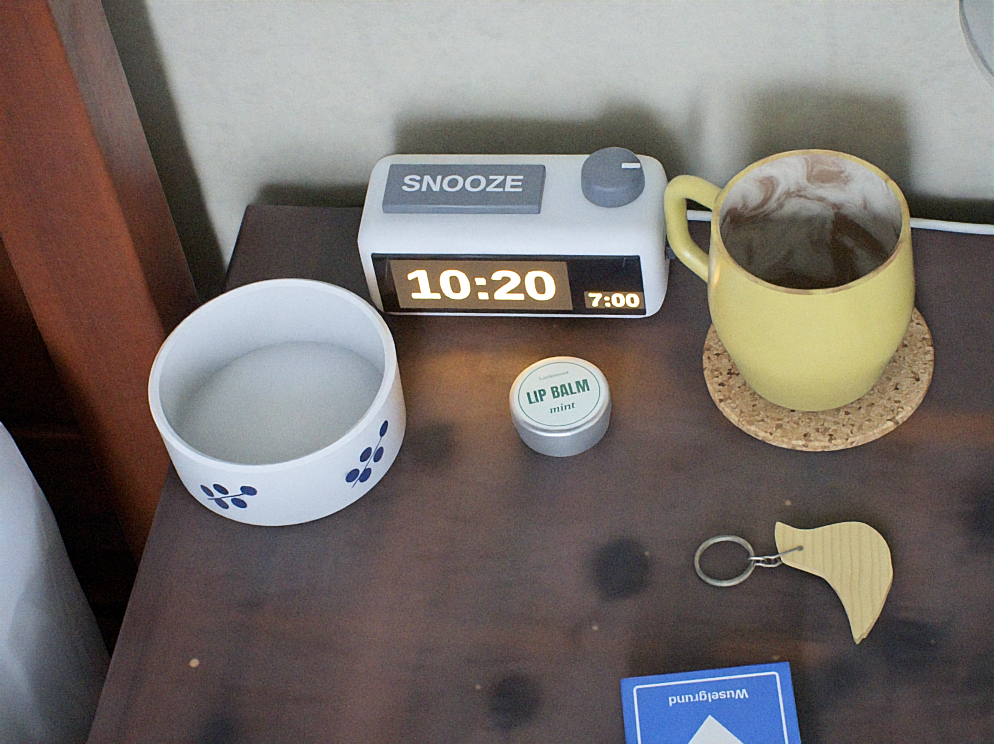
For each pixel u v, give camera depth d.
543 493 1.025
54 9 0.970
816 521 1.000
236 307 1.064
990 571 0.974
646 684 0.937
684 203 1.031
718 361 1.052
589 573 0.996
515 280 1.056
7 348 1.168
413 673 0.975
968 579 0.973
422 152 1.149
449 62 1.099
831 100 1.082
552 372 1.041
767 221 1.034
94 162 1.031
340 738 0.960
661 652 0.968
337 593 1.005
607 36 1.072
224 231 1.216
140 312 1.107
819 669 0.954
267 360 1.082
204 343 1.065
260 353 1.085
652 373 1.060
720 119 1.102
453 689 0.968
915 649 0.955
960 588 0.971
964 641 0.955
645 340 1.072
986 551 0.980
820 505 1.005
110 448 1.196
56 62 0.986
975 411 1.026
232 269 1.129
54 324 1.124
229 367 1.082
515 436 1.046
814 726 0.938
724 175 1.130
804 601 0.975
